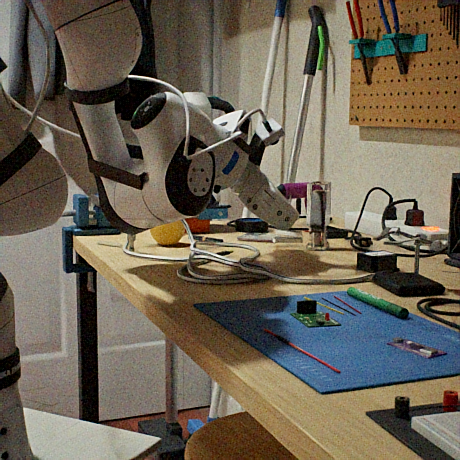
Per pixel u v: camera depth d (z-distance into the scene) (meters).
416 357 0.764
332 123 1.842
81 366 1.601
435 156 1.476
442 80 1.402
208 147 1.075
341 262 1.262
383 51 1.569
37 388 2.491
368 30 1.626
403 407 0.609
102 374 2.570
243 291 1.051
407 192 1.568
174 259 1.242
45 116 2.379
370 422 0.610
